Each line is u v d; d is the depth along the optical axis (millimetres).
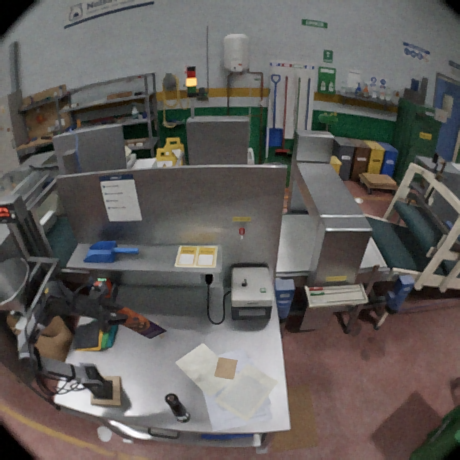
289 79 3659
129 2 2760
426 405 1399
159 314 1217
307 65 3514
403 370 1703
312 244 1861
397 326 2056
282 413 849
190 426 801
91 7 2681
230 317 1218
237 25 3156
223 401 892
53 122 3792
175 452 1290
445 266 1894
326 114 3758
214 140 1870
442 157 4825
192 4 2910
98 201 1059
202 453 1302
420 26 2834
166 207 1087
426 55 3155
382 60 3358
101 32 3006
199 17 3053
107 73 3451
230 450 1329
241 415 845
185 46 3325
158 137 4133
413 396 1496
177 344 1094
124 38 3137
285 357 1915
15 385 1407
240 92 3796
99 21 2877
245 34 3246
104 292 646
